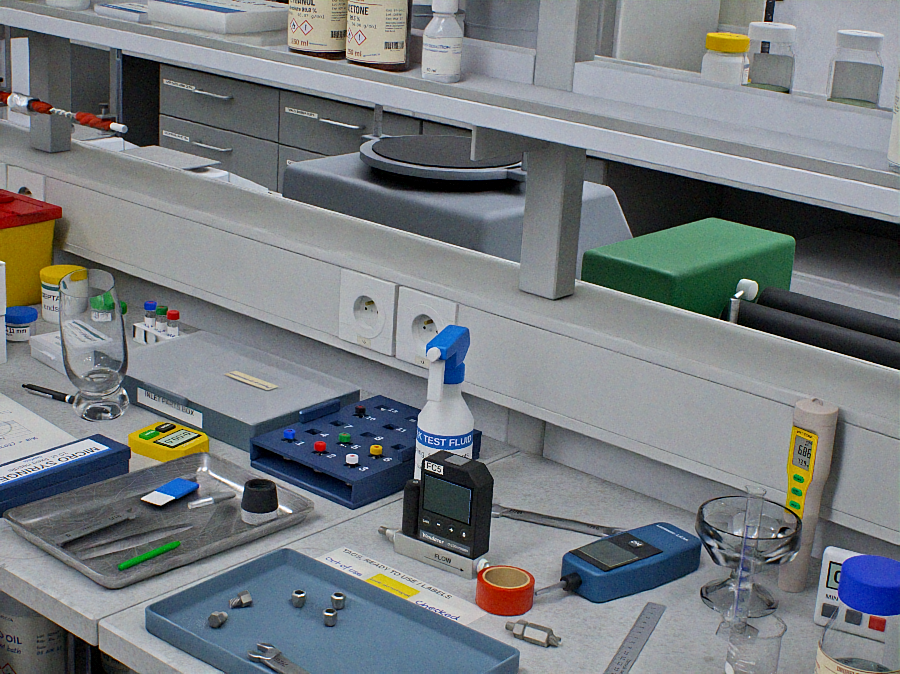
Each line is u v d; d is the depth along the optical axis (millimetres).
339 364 1919
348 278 1796
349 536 1507
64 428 1721
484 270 1780
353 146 4003
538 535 1535
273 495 1511
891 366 1665
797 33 3185
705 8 3863
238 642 1296
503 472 1679
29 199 2138
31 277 2109
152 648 1284
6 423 1722
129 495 1560
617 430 1590
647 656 1321
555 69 1616
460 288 1705
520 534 1535
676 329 1611
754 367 1510
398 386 1860
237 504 1558
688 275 1747
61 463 1555
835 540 1510
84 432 1714
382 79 1586
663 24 3740
